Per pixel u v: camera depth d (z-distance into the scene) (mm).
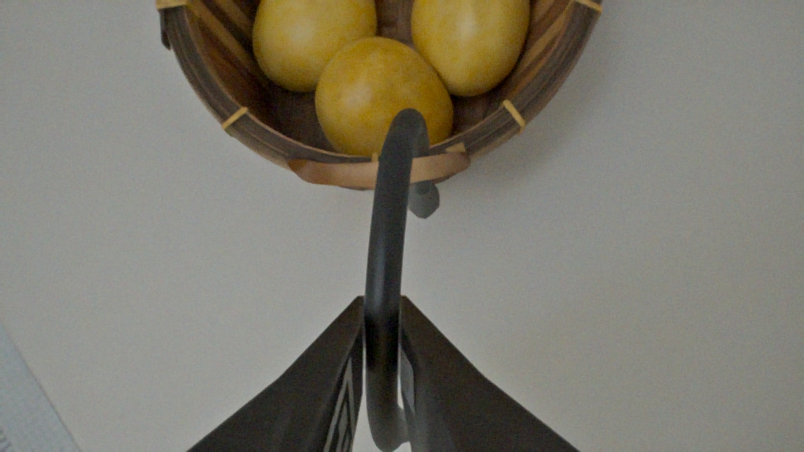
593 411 311
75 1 385
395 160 120
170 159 357
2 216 356
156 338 334
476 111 350
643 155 339
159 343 333
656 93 347
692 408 308
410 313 114
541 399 314
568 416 311
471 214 338
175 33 264
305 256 339
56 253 349
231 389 325
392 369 119
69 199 356
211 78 256
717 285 321
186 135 360
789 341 313
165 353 332
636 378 313
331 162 244
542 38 297
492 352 321
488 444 73
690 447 305
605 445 307
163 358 331
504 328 323
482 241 334
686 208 331
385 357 117
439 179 333
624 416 310
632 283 324
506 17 295
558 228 333
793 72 344
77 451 323
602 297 323
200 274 340
